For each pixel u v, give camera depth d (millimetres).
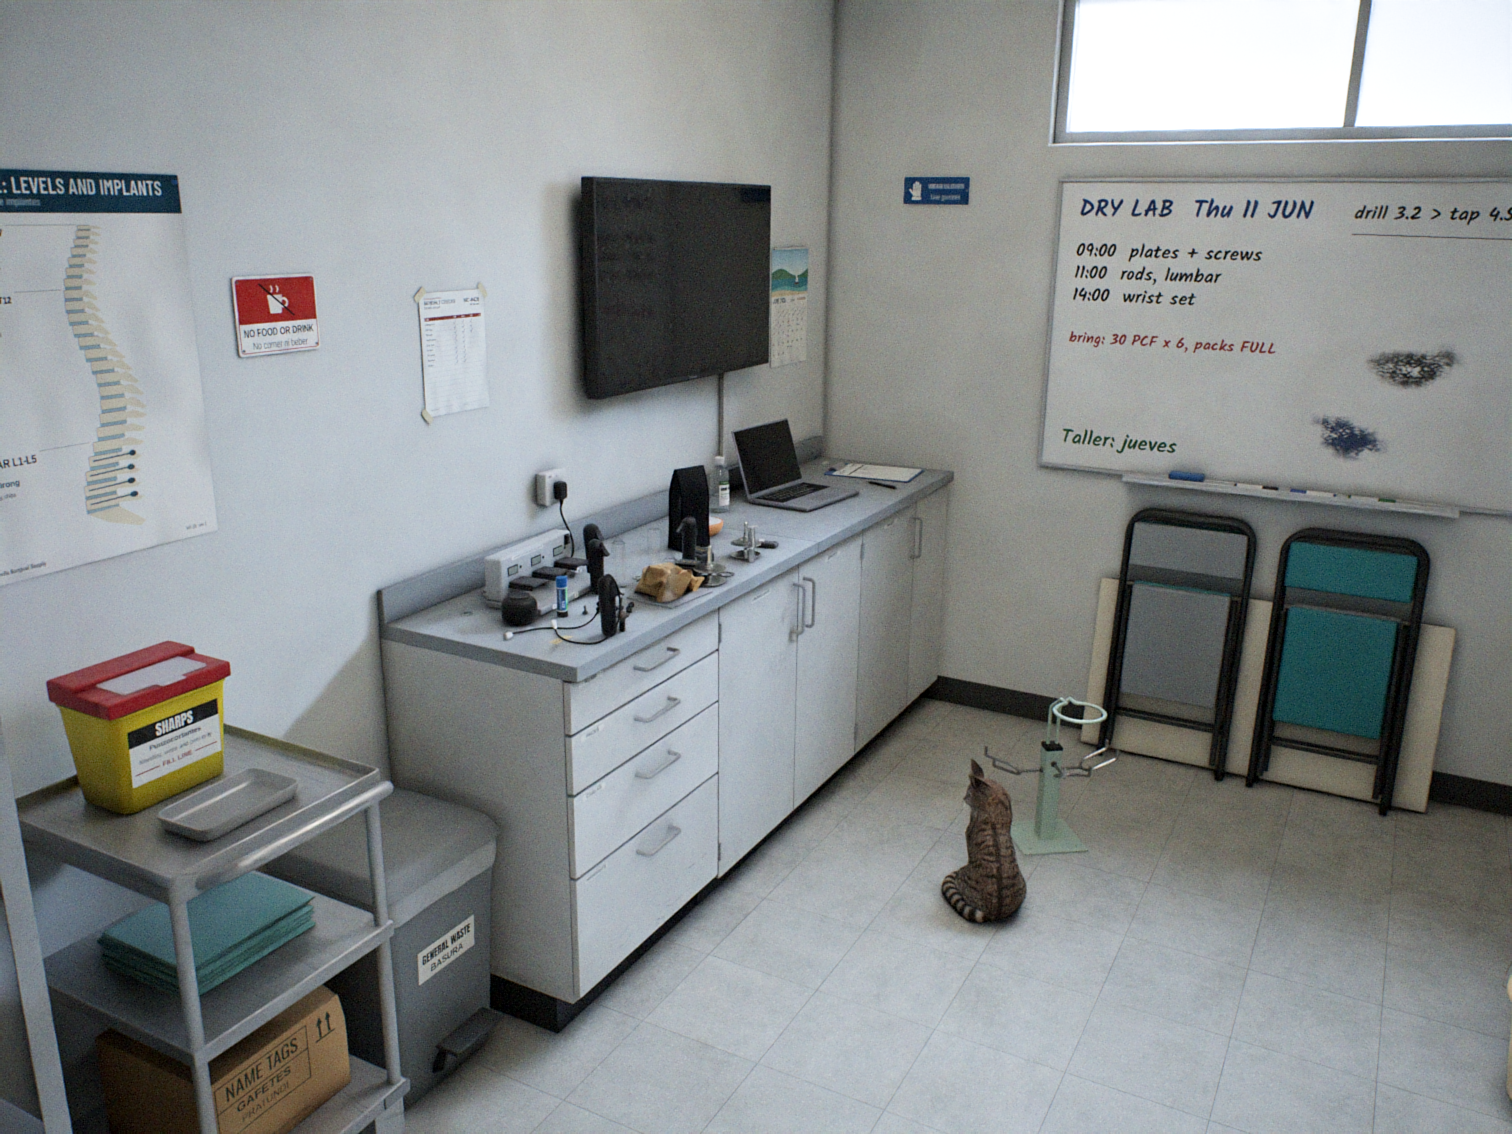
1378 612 3948
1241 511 4073
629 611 2848
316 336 2491
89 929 2230
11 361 1959
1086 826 3801
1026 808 3911
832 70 4364
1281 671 3973
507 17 2857
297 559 2535
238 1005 1982
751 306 3926
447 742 2752
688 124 3595
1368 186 3664
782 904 3353
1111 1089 2660
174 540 2268
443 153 2738
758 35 3876
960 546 4579
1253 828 3801
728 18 3706
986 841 3296
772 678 3400
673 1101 2608
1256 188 3808
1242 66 3848
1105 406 4188
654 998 2948
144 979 2034
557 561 3031
